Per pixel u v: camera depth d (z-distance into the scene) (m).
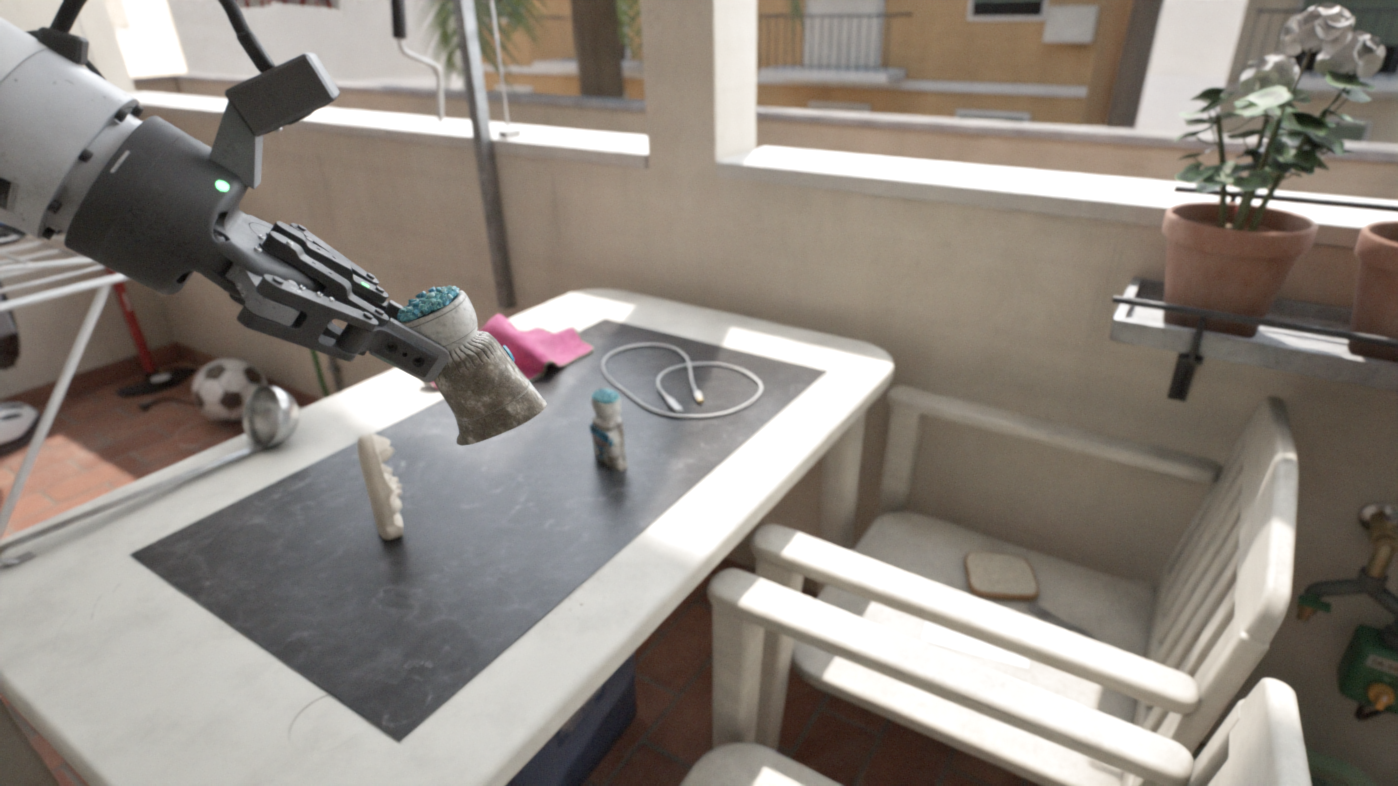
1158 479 1.239
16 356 2.265
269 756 0.615
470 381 0.453
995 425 1.253
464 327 0.442
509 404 0.466
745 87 1.476
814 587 1.743
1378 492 1.083
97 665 0.704
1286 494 0.803
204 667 0.699
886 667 0.804
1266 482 0.857
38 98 0.326
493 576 0.801
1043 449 1.324
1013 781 1.398
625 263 1.670
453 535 0.864
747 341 1.341
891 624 1.160
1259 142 0.944
